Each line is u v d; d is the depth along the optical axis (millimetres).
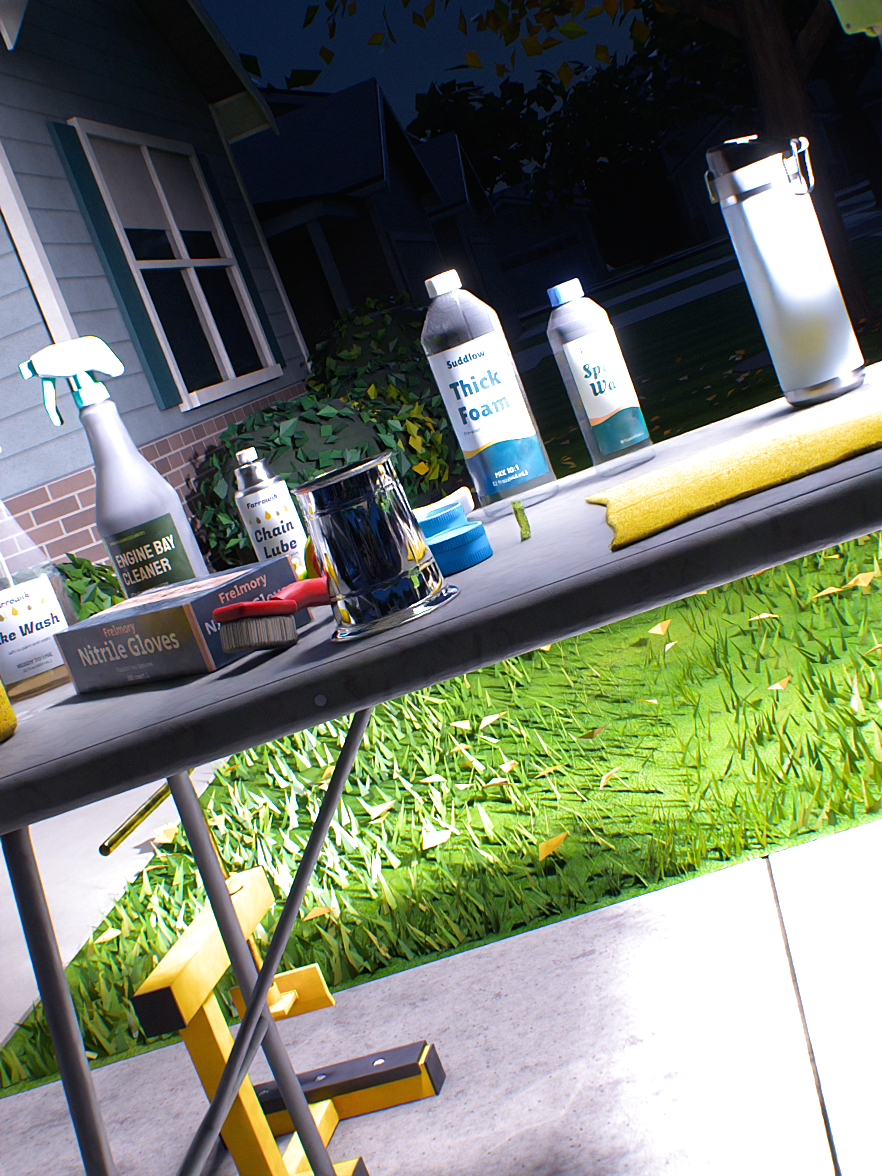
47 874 4260
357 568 1257
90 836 4499
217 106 10980
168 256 8713
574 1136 1990
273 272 11093
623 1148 1921
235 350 9405
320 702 1204
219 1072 2006
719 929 2409
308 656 1274
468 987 2547
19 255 6839
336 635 1288
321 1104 2252
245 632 1313
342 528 1255
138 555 1634
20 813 1247
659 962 2376
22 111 7267
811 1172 1734
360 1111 2259
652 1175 1843
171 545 1641
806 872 2490
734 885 2544
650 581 1162
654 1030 2178
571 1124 2020
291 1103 1871
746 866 2599
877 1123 1776
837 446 1271
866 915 2273
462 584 1332
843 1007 2049
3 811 1248
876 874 2390
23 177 6992
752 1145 1826
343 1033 2556
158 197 8901
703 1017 2162
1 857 4663
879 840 2504
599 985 2377
